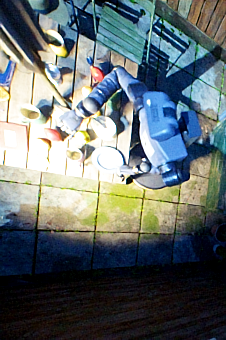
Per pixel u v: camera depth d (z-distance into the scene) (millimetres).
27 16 466
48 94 890
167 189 1978
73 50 925
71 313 1137
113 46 1230
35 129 878
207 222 2315
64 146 944
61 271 1536
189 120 780
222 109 2265
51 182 1443
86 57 956
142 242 1888
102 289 1476
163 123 583
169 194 1996
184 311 1310
